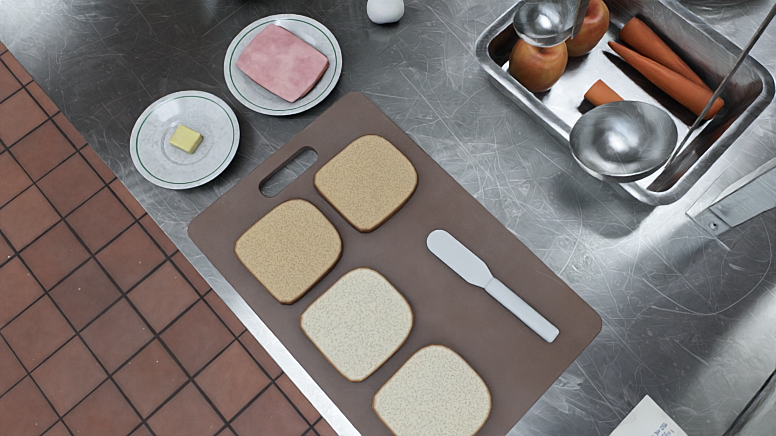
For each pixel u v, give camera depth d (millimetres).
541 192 716
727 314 664
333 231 674
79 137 1745
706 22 800
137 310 1568
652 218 704
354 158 705
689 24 723
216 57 784
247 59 758
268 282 654
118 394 1495
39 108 1780
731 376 641
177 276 1600
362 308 643
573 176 723
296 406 1483
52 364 1521
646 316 664
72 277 1600
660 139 558
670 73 737
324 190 691
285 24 786
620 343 654
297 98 742
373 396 613
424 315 654
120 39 795
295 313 655
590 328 648
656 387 638
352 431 624
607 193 715
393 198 687
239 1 815
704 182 719
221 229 689
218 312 1566
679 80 732
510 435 622
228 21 804
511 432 623
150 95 765
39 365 1521
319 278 656
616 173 575
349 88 767
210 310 1567
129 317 1562
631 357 649
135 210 1666
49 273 1604
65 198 1679
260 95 754
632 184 649
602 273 681
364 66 778
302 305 658
